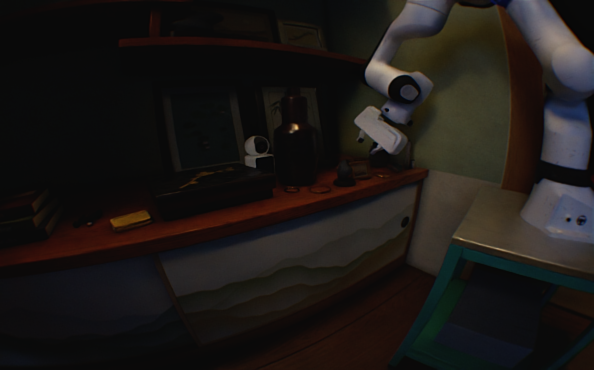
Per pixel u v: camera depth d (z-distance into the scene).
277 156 0.672
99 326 0.393
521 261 0.238
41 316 0.308
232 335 0.580
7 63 0.423
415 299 0.751
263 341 0.623
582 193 0.223
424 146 0.836
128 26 0.551
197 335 0.519
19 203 0.336
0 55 0.369
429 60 0.710
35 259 0.275
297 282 0.649
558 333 0.331
